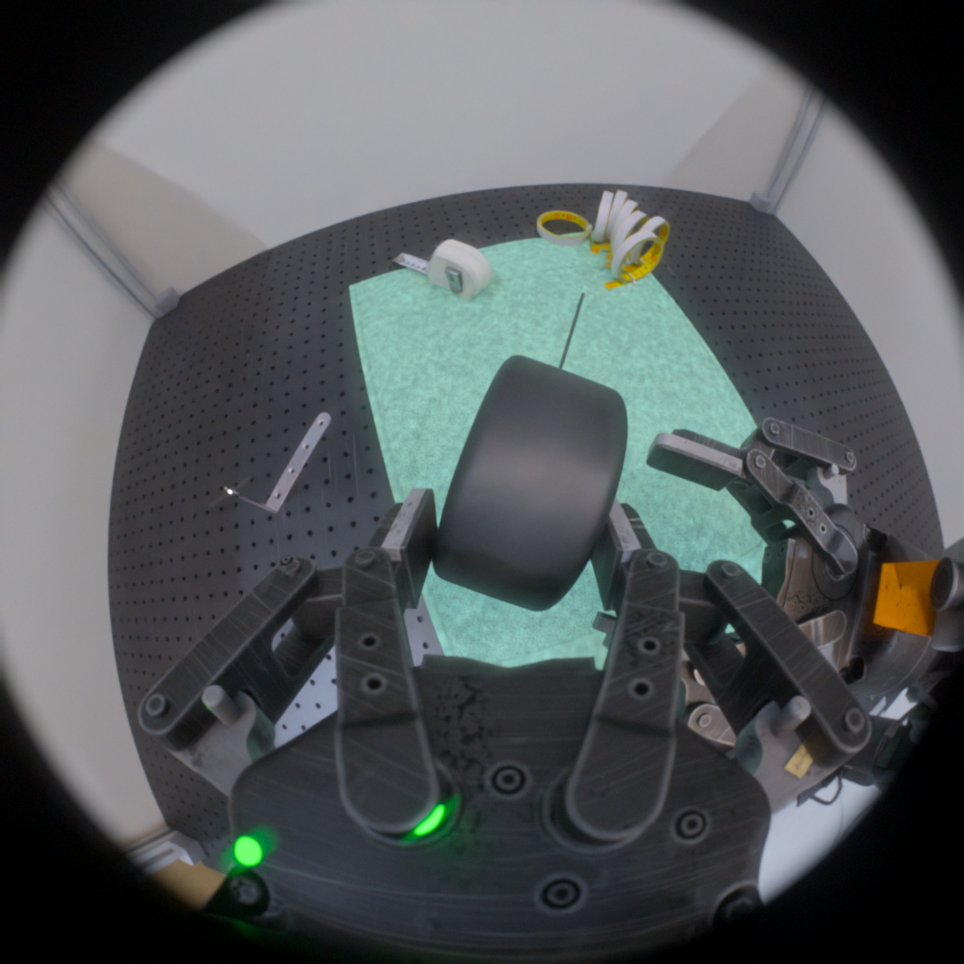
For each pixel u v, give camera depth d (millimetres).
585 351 385
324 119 318
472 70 288
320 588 81
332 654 307
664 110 342
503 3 171
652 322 395
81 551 298
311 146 356
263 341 434
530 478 93
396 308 423
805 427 344
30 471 216
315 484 361
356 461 366
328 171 411
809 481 118
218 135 266
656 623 55
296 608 73
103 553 344
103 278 339
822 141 245
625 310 402
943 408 234
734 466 117
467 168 468
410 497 115
